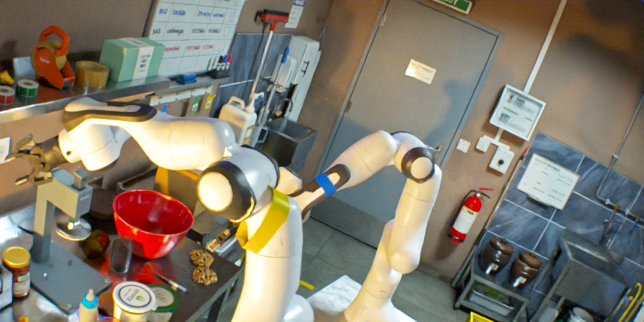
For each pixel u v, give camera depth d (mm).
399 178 4094
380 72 3942
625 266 3637
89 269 1435
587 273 3317
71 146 1130
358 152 1444
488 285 3629
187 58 2180
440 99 3847
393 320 1673
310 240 4022
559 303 3831
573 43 3424
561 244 3643
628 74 3332
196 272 1646
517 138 3726
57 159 1136
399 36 3830
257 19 2698
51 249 1437
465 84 3761
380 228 4242
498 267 3672
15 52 1236
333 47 4007
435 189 1527
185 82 2122
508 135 3743
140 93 1536
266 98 3447
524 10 3487
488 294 3816
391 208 4173
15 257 1175
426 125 3928
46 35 1226
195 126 962
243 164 931
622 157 3484
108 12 1557
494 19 3575
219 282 1664
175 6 1896
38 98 1137
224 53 2508
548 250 3826
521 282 3638
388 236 1631
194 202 2006
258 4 2654
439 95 3842
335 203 4314
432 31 3744
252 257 947
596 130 3511
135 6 1682
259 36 2847
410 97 3916
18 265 1159
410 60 3848
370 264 4004
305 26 3561
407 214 1552
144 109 997
